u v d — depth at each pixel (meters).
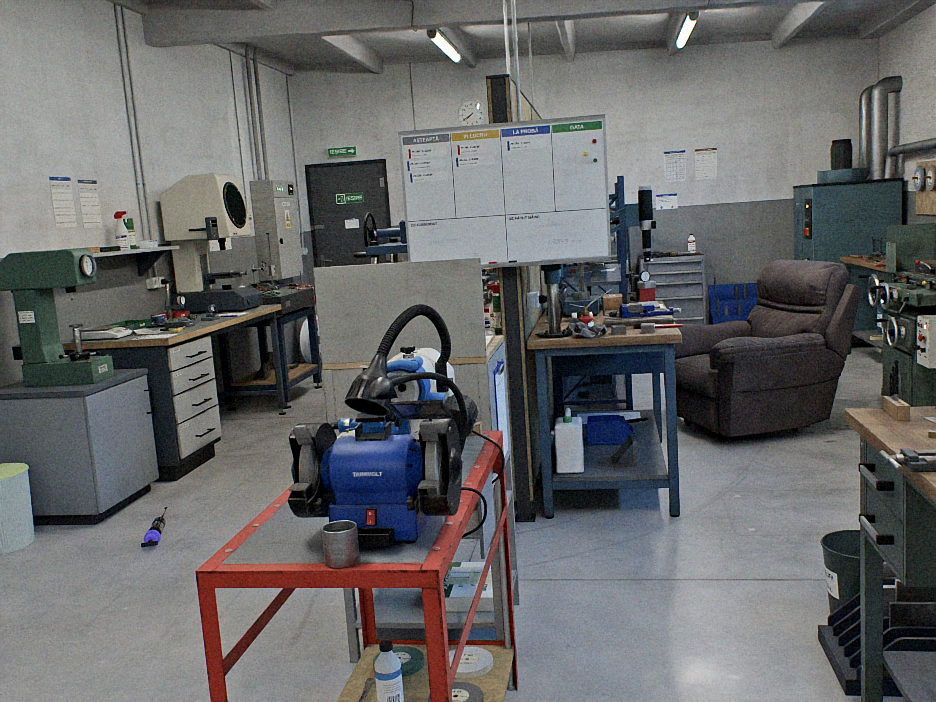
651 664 2.796
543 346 4.003
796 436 5.282
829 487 4.341
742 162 8.767
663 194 8.928
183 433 5.218
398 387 2.216
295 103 9.339
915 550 1.985
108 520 4.592
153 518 4.573
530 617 3.172
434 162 3.907
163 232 6.513
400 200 9.338
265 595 3.519
